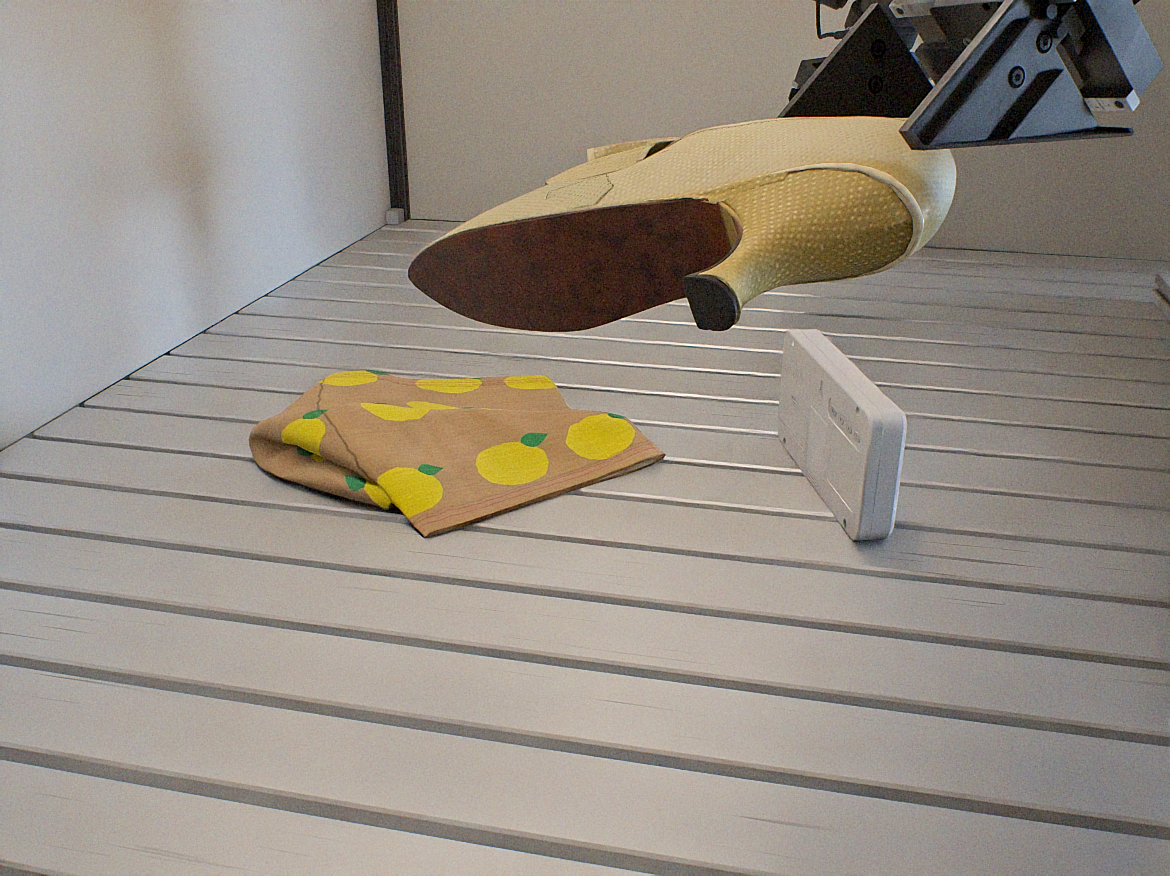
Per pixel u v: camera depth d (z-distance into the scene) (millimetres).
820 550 646
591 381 899
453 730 504
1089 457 766
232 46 1019
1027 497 718
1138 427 815
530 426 758
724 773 479
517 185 1399
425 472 697
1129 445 785
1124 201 1249
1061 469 748
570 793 458
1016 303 1105
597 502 702
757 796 457
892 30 477
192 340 993
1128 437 798
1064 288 1156
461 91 1365
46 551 642
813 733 494
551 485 714
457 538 658
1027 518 683
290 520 678
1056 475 739
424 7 1333
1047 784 463
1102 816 447
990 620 578
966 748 484
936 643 569
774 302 1105
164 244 944
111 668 538
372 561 633
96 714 504
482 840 443
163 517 681
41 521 676
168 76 926
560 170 1379
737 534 663
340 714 515
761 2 1248
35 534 660
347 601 594
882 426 618
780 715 505
